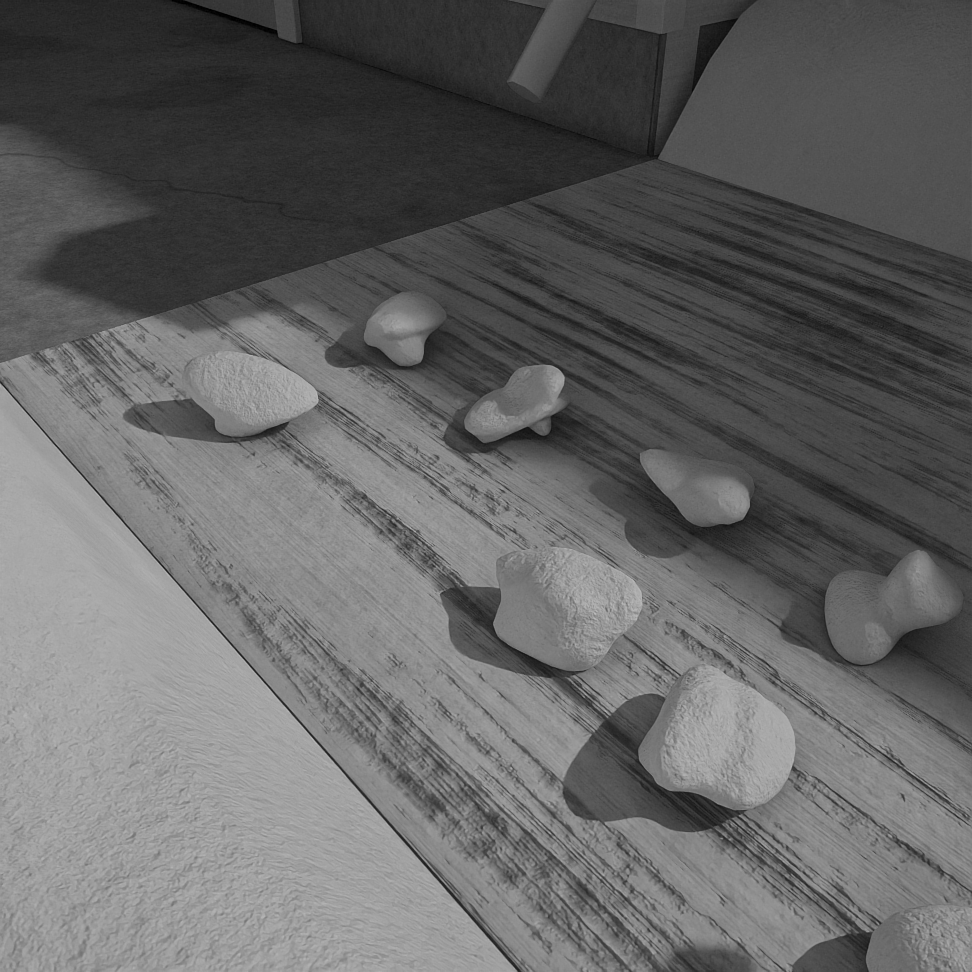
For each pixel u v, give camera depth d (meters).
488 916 0.560
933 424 0.988
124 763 0.464
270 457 0.934
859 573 0.756
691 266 1.303
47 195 1.514
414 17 2.018
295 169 1.620
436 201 1.502
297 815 0.511
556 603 0.693
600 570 0.720
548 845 0.597
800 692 0.698
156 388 1.037
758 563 0.812
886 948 0.508
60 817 0.425
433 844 0.597
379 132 1.790
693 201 1.502
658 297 1.225
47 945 0.358
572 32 1.539
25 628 0.520
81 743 0.472
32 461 0.766
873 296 1.231
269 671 0.711
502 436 0.935
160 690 0.527
